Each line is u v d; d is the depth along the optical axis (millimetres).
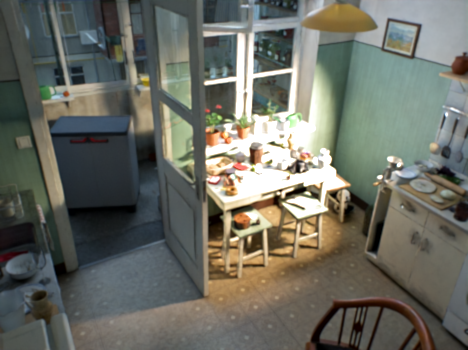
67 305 3204
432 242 2999
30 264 2330
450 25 3134
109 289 3347
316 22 1555
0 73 2645
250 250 3779
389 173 3190
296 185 3486
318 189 3995
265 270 3559
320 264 3643
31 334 1267
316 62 3863
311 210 3581
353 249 3832
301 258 3704
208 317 3118
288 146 3901
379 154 4010
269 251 3774
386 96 3783
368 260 3709
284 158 3571
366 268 3619
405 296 3354
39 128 2888
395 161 3201
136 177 4310
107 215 4212
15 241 2704
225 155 3773
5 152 2861
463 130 3212
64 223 3293
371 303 2258
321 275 3527
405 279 3309
